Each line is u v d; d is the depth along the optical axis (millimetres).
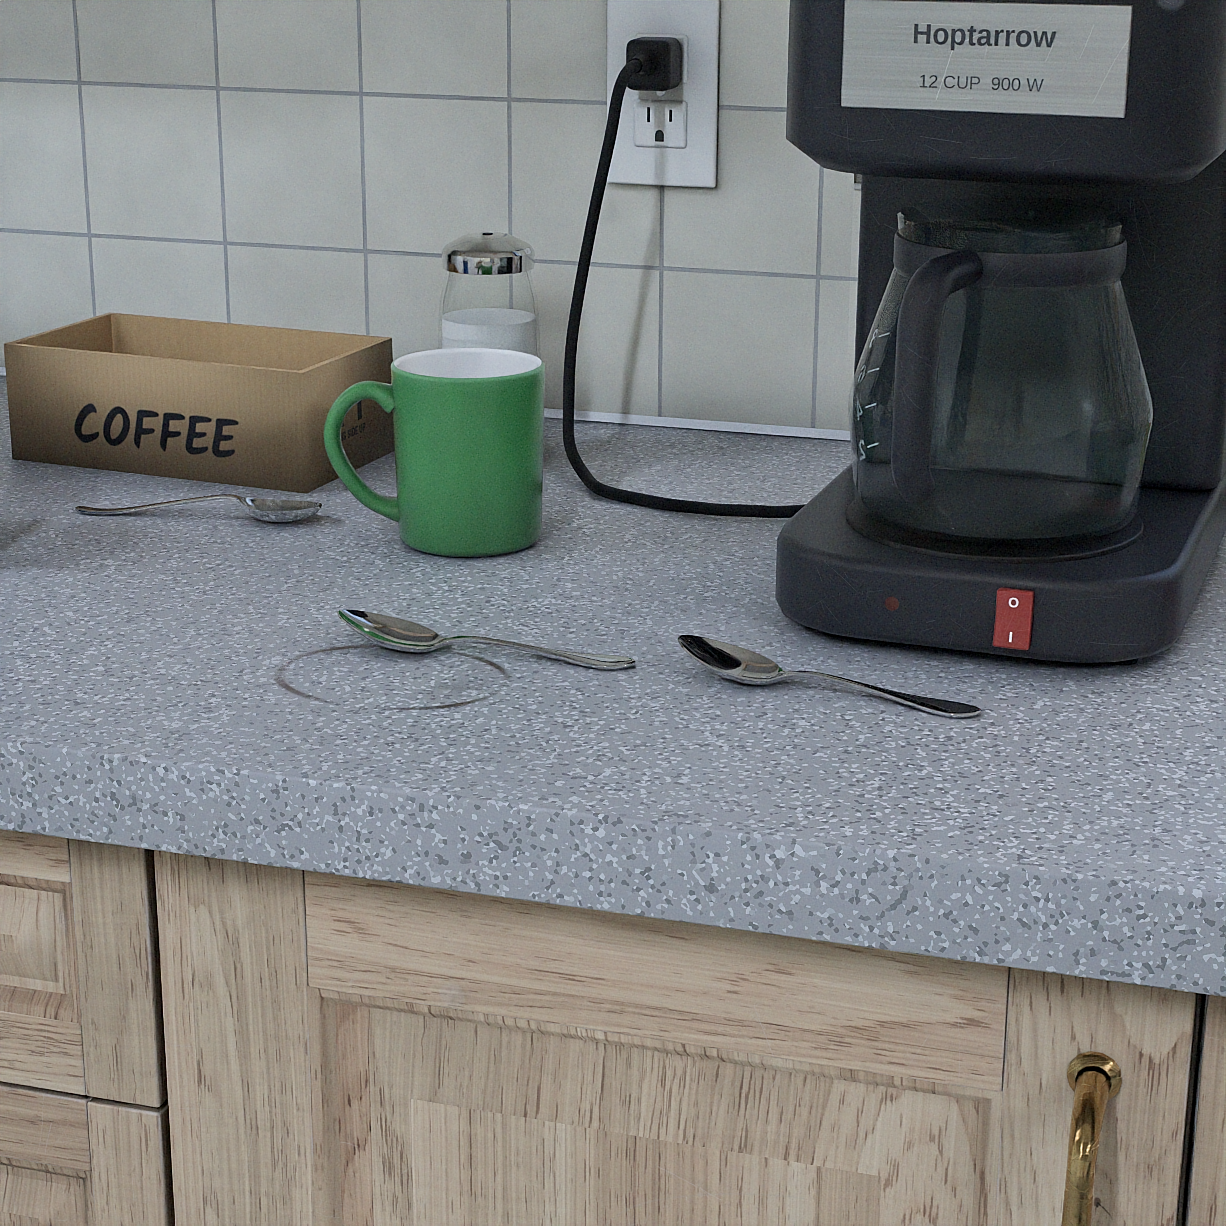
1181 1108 901
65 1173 1076
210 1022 1024
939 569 1052
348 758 948
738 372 1475
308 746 960
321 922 992
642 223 1465
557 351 1507
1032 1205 932
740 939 936
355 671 1048
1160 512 1140
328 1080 1021
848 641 1092
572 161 1467
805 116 1022
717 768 940
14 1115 1072
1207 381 1154
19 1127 1073
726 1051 954
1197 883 837
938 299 997
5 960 1052
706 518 1293
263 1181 1041
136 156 1554
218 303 1568
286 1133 1030
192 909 1010
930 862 858
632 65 1364
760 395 1476
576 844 899
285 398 1326
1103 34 958
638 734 975
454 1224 1019
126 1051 1042
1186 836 877
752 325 1464
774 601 1150
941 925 864
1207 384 1154
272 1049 1019
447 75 1475
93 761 954
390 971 989
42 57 1553
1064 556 1059
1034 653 1046
